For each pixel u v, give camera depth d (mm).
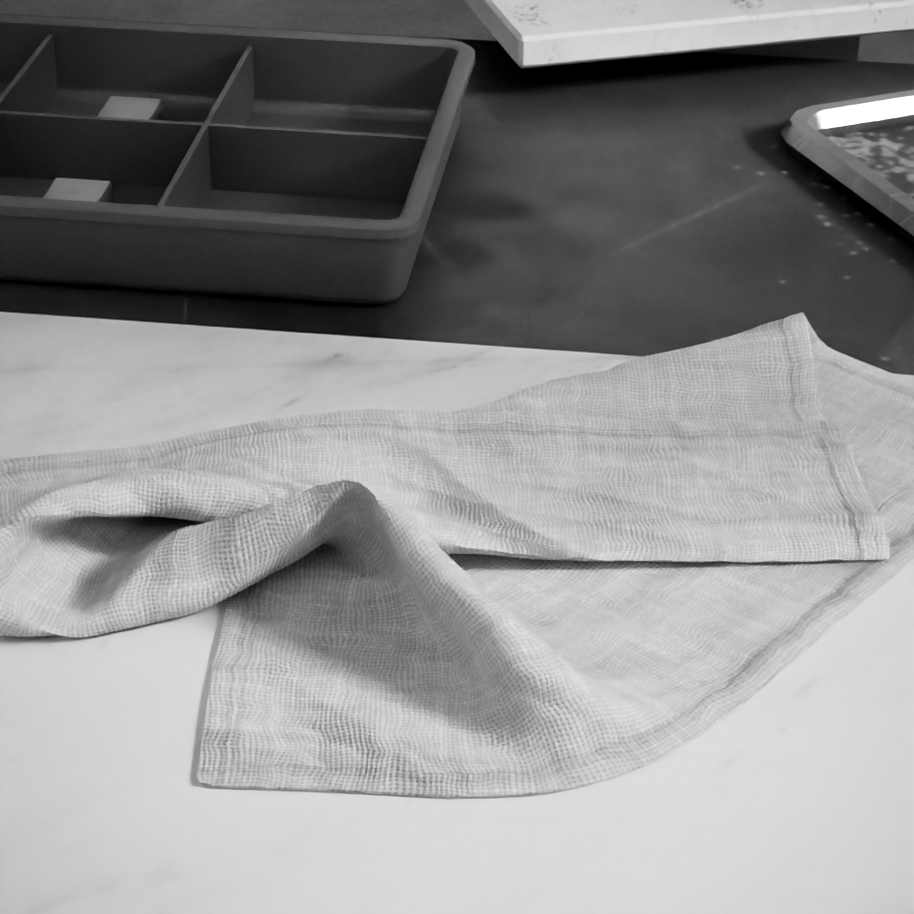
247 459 616
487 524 597
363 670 547
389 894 483
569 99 854
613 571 584
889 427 647
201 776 513
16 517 559
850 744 527
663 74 876
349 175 767
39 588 566
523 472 620
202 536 561
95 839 497
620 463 624
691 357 660
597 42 837
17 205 701
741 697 540
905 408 656
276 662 550
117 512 566
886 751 525
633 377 653
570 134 826
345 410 635
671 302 716
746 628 563
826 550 587
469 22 3469
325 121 826
